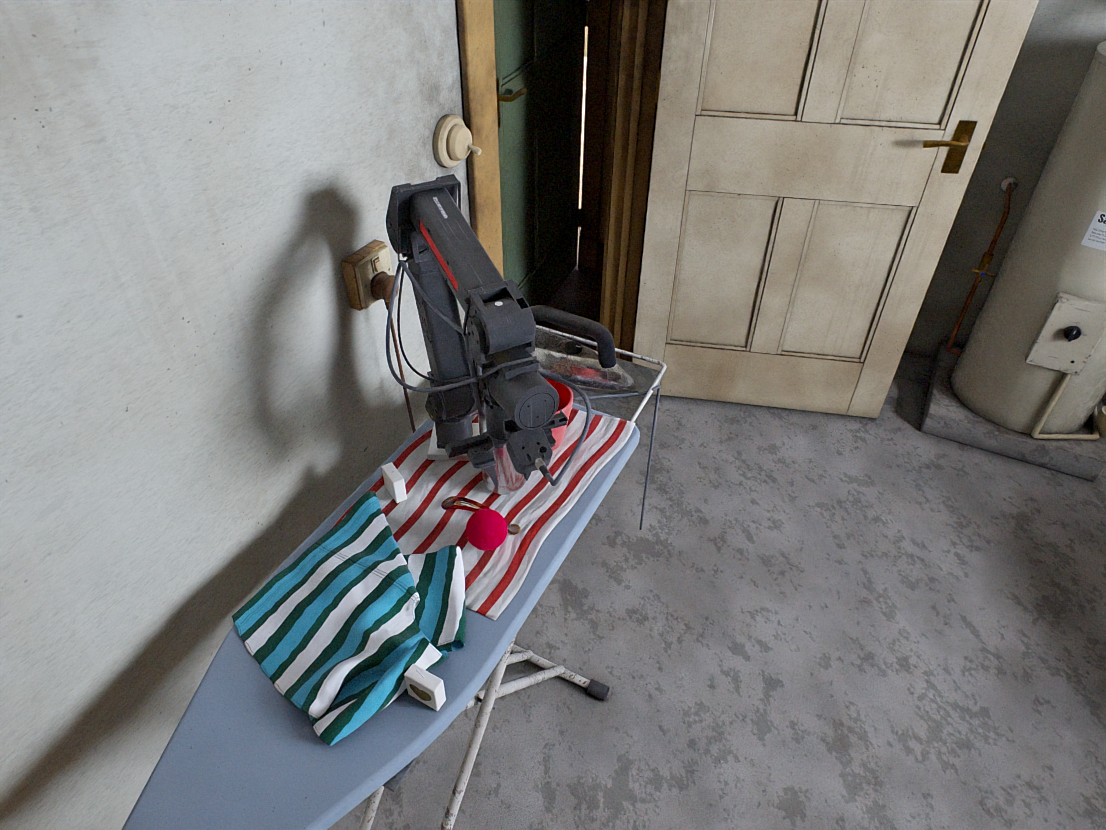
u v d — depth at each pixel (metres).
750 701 1.806
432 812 1.603
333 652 0.929
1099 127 1.942
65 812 0.960
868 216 2.187
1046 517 2.279
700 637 1.943
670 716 1.775
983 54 1.866
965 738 1.738
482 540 1.029
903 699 1.812
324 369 1.156
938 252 2.208
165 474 0.938
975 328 2.499
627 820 1.593
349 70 1.010
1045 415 2.357
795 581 2.086
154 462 0.917
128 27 0.727
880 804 1.622
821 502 2.322
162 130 0.792
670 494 2.345
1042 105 2.308
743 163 2.138
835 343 2.476
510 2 2.220
